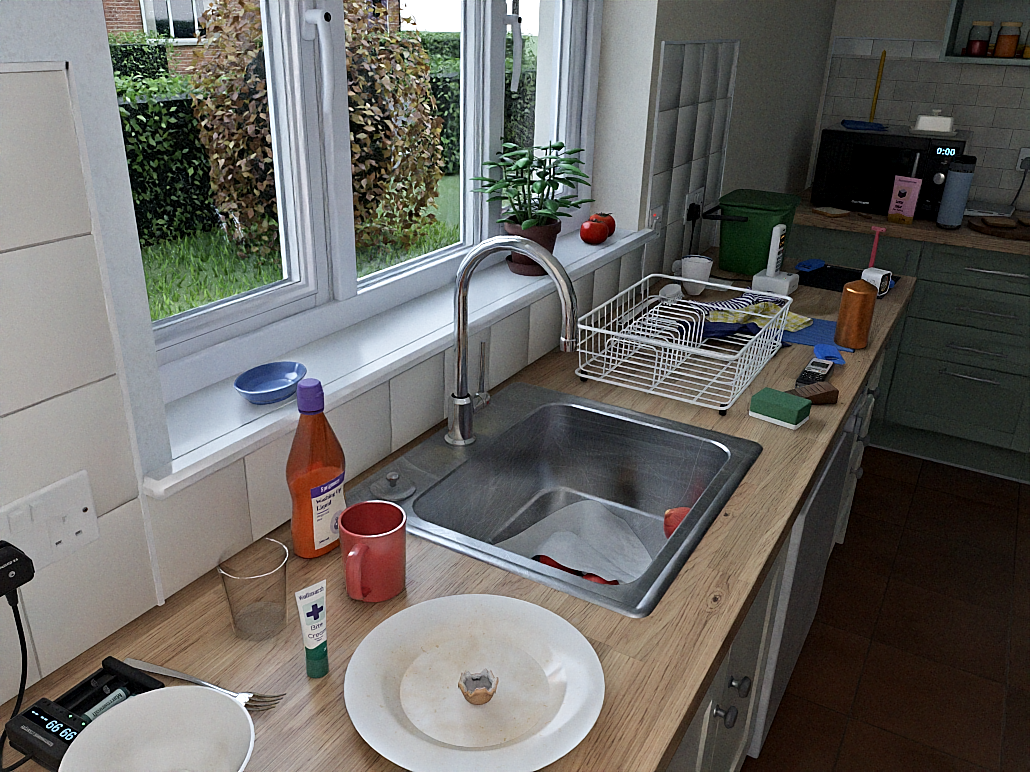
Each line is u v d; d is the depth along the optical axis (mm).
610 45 1974
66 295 818
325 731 841
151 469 962
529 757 791
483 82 1624
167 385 1117
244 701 871
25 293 783
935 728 2063
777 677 1801
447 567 1095
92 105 804
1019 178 3296
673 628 997
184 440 1030
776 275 2241
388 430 1344
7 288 767
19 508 823
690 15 2078
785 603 1663
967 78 3271
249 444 1041
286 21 1186
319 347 1324
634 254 2099
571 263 1809
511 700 878
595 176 2104
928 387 3190
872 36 3393
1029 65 2897
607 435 1538
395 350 1322
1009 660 2291
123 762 773
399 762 780
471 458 1363
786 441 1447
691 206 2363
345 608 1015
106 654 932
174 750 794
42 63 747
